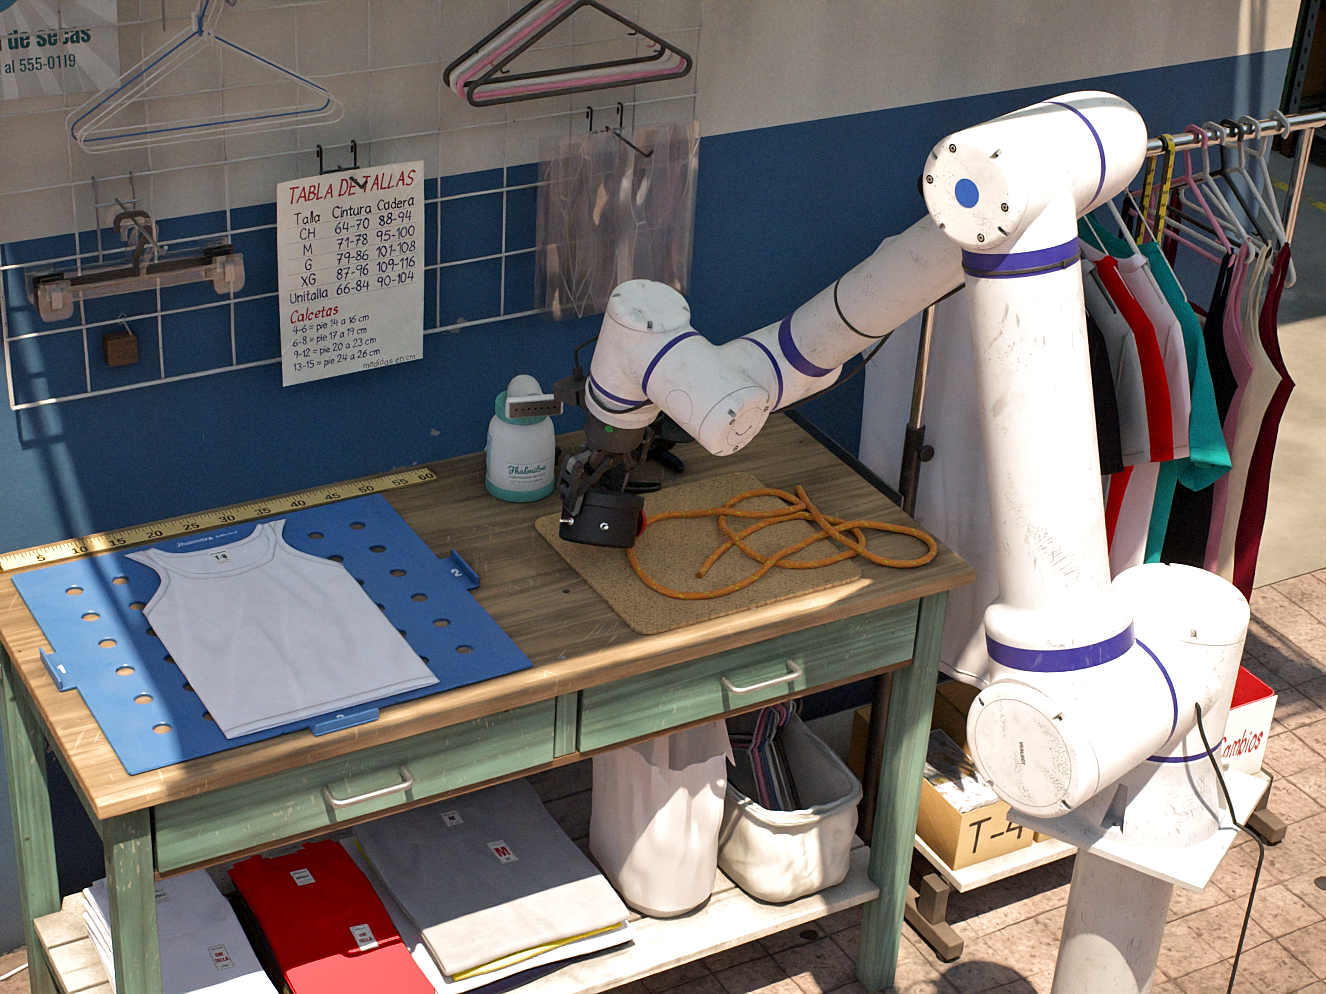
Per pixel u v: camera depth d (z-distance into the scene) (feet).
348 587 9.602
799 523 10.302
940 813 11.466
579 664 9.253
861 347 8.840
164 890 10.175
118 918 8.705
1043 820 8.707
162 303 9.931
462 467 10.604
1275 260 11.510
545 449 10.270
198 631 9.249
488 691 9.053
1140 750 8.048
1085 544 7.755
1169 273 10.581
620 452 9.408
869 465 11.514
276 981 10.094
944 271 8.319
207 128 9.650
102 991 10.060
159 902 10.102
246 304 10.140
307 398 10.529
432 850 10.644
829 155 11.385
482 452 10.739
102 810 8.311
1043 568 7.762
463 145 10.310
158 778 8.450
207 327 10.096
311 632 9.289
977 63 11.582
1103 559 7.838
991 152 7.242
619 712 9.496
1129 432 10.408
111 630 9.247
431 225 10.424
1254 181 13.009
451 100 10.171
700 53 10.715
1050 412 7.579
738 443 8.943
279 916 10.167
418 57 9.988
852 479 10.714
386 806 9.097
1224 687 8.376
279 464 10.623
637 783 10.343
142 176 9.605
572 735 9.452
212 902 10.136
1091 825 8.648
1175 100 12.397
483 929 10.189
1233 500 11.450
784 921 10.732
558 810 11.357
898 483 11.328
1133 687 7.953
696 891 10.600
